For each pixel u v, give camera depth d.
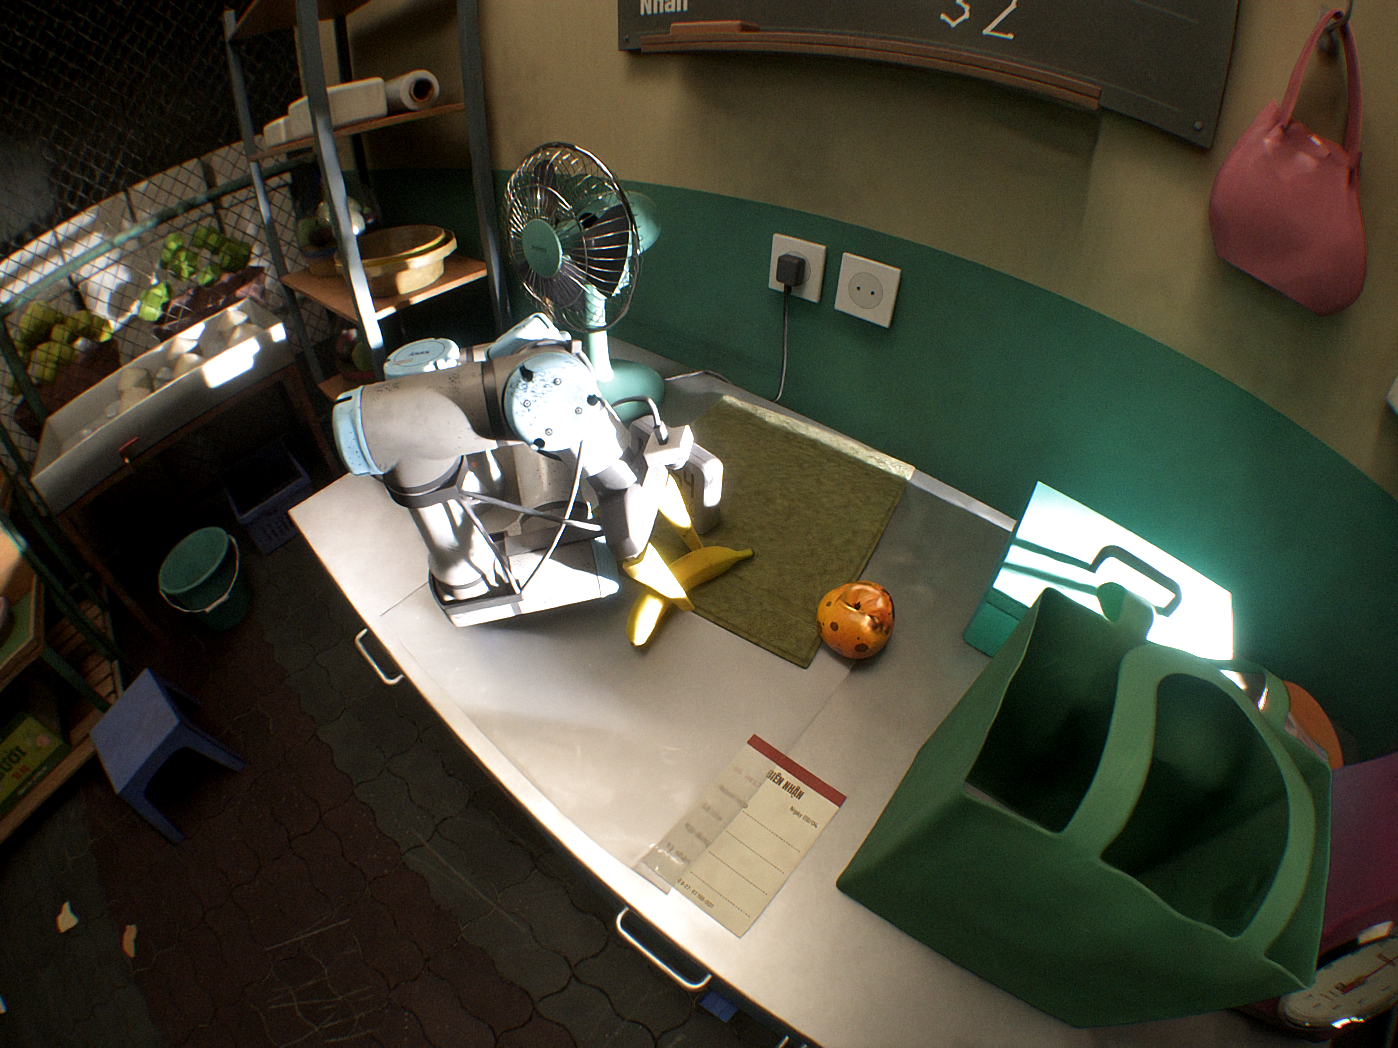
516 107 0.867
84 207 2.110
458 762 1.224
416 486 0.368
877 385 0.763
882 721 0.491
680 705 0.503
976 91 0.443
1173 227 0.387
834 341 0.769
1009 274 0.550
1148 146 0.357
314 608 1.525
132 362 1.261
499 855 1.073
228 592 1.387
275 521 1.772
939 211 0.562
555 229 0.647
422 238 1.161
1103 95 0.345
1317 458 0.369
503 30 0.760
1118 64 0.314
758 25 0.520
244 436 1.976
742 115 0.638
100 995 0.565
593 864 0.397
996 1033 0.282
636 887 0.385
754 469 0.743
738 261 0.793
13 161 1.375
